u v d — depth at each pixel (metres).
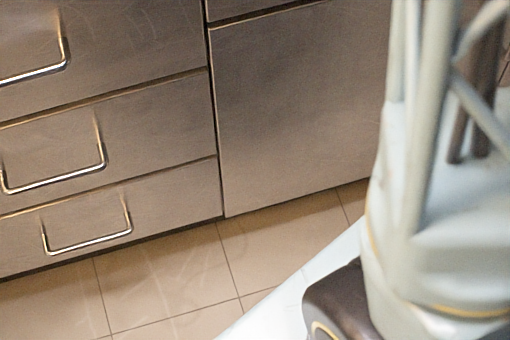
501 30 0.298
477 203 0.338
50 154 1.044
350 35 1.015
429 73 0.259
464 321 0.375
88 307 1.482
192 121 1.086
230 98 1.063
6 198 1.111
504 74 1.257
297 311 0.640
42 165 1.063
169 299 1.490
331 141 1.277
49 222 1.221
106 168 1.126
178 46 0.922
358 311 0.468
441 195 0.342
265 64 1.015
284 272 1.513
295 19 0.947
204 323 1.470
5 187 1.028
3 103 0.910
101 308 1.481
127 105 0.999
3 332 1.459
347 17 0.976
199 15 0.883
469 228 0.331
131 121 1.036
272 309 0.640
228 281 1.506
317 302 0.493
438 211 0.337
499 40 0.302
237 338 0.630
